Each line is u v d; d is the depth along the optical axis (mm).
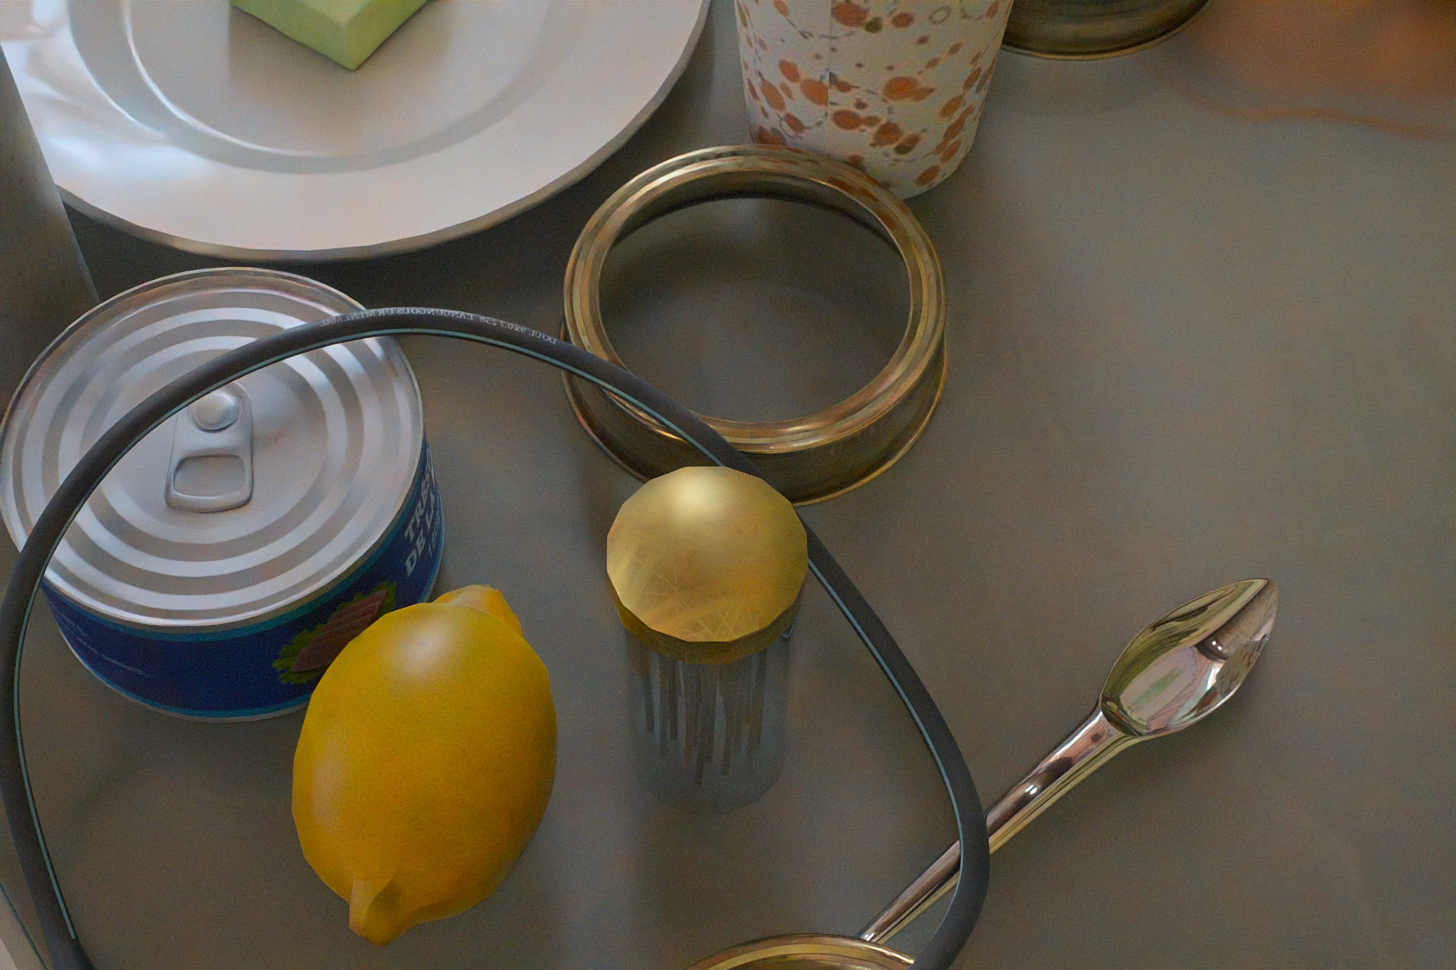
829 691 448
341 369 438
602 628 456
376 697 387
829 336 497
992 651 453
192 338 443
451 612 407
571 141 497
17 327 456
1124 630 456
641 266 508
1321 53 534
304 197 492
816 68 469
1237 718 445
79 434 430
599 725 444
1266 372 491
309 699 438
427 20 534
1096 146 527
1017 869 427
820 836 431
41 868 408
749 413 485
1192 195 519
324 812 383
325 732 389
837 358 493
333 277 506
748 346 495
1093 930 420
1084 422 484
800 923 421
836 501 473
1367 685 448
